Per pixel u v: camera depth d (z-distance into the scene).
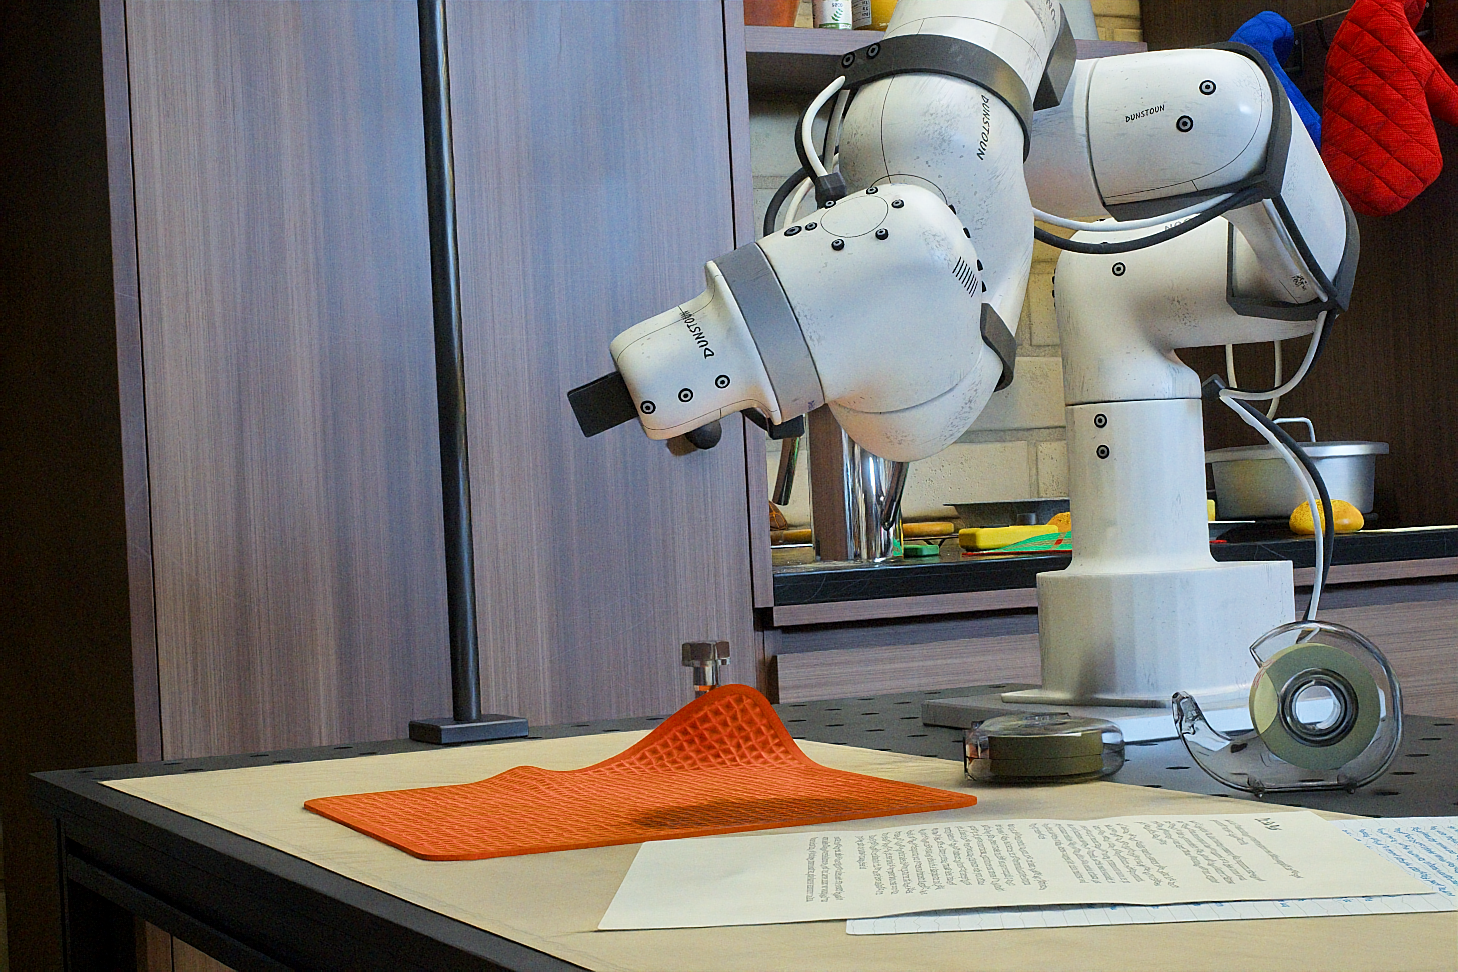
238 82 2.050
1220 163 1.232
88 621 2.140
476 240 2.139
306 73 2.076
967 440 3.094
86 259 2.083
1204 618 1.417
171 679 2.014
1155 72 1.240
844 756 1.355
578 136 2.183
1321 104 2.913
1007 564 2.368
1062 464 3.151
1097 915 0.817
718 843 1.034
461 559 1.578
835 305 1.052
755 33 2.700
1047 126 1.254
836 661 2.283
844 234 1.061
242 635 2.040
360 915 0.920
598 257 2.189
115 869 1.386
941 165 1.117
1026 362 3.131
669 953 0.791
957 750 1.364
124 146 2.006
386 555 2.096
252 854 1.084
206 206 2.036
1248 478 2.712
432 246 1.581
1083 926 0.802
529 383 2.157
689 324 1.060
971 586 2.349
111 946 1.477
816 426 2.415
